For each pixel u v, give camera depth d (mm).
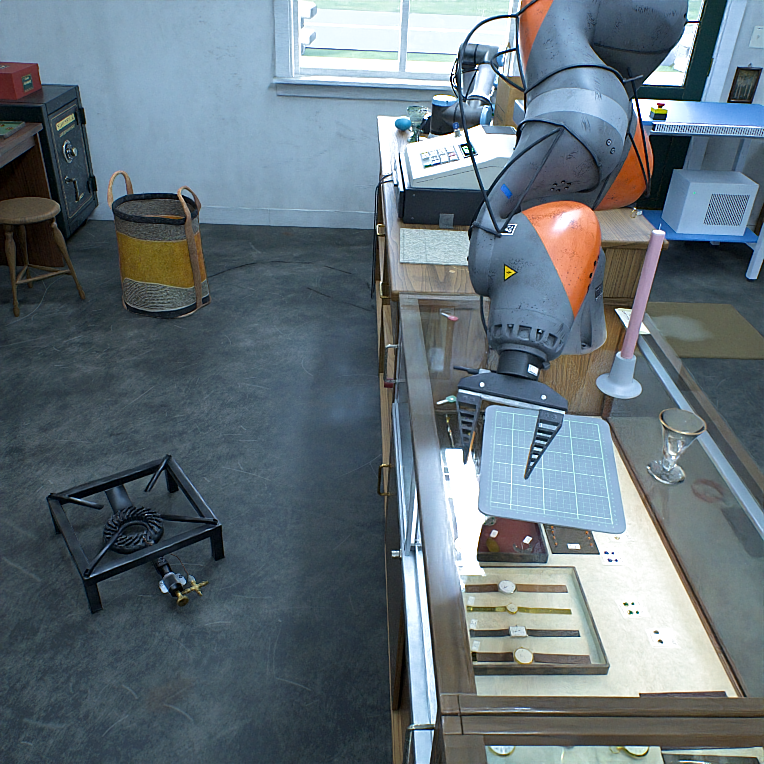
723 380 3258
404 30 4175
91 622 1998
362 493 2502
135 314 3552
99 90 4229
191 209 3585
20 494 2423
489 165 2058
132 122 4328
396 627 1601
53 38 4077
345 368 3204
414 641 1251
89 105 4272
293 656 1933
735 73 4250
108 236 4396
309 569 2197
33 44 4091
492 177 2076
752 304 3964
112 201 3424
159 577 2145
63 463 2569
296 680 1872
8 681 1834
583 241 881
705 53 4197
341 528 2352
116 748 1699
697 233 4192
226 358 3233
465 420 896
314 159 4469
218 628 1999
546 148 917
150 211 3627
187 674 1874
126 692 1823
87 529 2299
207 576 2156
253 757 1695
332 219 4661
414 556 1421
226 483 2515
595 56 945
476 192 2091
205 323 3504
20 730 1726
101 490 2295
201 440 2717
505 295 893
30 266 3654
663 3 947
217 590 2112
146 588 2107
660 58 1024
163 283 3439
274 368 3178
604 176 964
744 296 4050
